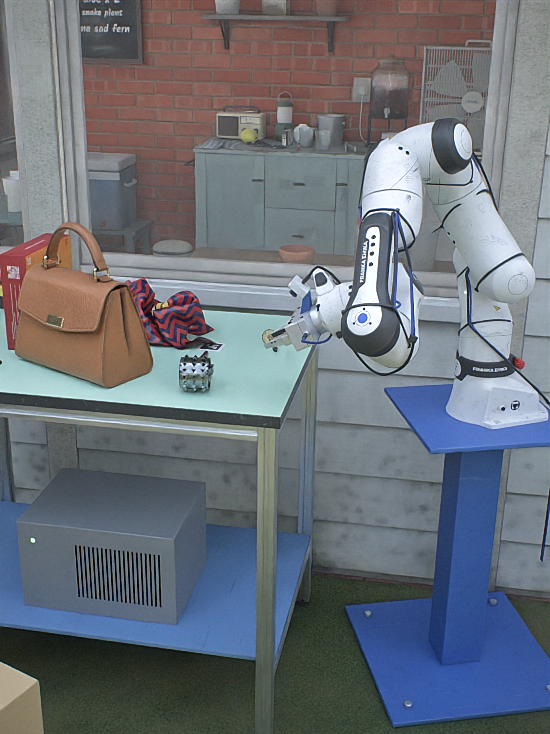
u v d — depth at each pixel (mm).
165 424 1806
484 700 2184
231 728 2106
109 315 1825
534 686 2232
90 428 2661
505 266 1878
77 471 2292
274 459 1779
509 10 2123
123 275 2524
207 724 2117
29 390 1838
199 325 2097
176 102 5004
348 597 2578
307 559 2426
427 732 2103
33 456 2733
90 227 2491
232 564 2319
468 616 2258
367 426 2506
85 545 2057
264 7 4658
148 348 1923
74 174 2453
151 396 1818
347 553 2649
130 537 2027
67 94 2378
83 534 2048
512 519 2519
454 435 1998
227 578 2262
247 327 2215
